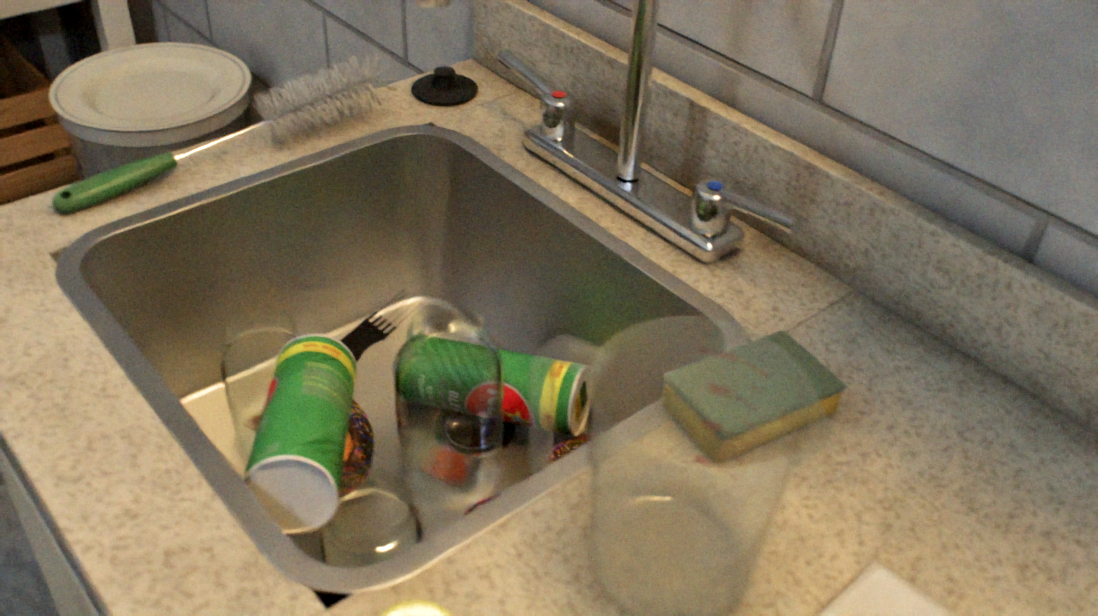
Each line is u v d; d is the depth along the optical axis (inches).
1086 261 28.57
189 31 74.12
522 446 38.64
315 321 42.36
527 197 38.05
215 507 26.00
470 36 47.33
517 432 39.19
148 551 24.87
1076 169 27.81
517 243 39.52
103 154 59.37
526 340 41.28
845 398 30.09
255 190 37.69
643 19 33.49
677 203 36.26
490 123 41.92
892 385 30.62
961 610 24.53
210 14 69.95
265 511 25.87
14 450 27.21
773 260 35.32
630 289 35.24
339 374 32.53
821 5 32.09
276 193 38.33
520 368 37.36
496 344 42.98
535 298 39.82
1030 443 28.97
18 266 33.31
